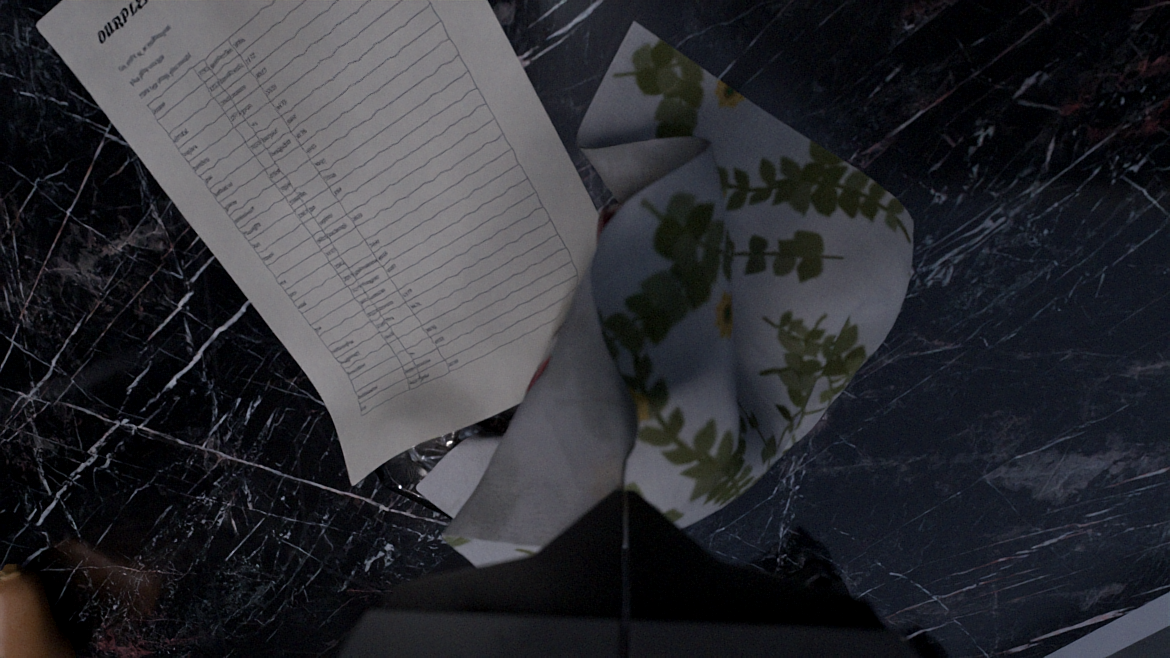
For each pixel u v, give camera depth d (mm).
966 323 246
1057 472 269
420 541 328
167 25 233
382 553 335
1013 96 212
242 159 251
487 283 261
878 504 286
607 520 105
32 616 360
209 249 270
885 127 220
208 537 345
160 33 234
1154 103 208
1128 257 229
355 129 241
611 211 183
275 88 238
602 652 61
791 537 300
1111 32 201
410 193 249
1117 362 246
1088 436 261
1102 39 202
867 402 265
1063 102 211
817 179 229
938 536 290
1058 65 206
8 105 253
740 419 197
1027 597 299
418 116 236
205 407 307
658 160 190
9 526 359
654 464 174
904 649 61
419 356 280
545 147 236
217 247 269
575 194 241
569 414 148
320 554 340
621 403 132
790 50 213
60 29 237
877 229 226
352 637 64
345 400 289
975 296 241
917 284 242
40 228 275
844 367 245
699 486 177
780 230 237
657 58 218
